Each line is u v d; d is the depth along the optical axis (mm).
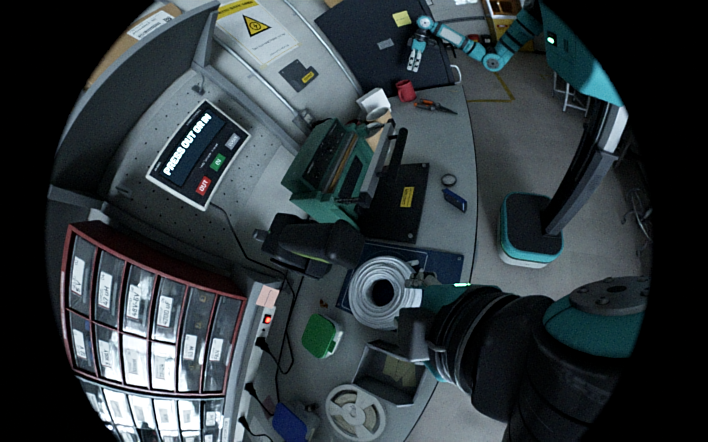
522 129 1033
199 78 249
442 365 77
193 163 265
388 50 551
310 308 520
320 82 634
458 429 573
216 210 408
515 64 1205
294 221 225
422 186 460
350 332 420
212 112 264
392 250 449
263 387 485
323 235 143
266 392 468
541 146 877
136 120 157
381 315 343
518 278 806
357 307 378
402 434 232
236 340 313
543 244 600
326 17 414
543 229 614
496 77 1387
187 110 264
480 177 1202
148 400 132
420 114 603
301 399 395
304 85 536
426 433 663
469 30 1605
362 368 317
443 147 481
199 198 294
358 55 623
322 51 584
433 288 120
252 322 465
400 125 638
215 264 406
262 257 580
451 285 116
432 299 114
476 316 67
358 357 379
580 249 526
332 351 359
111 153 122
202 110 243
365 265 410
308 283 565
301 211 697
